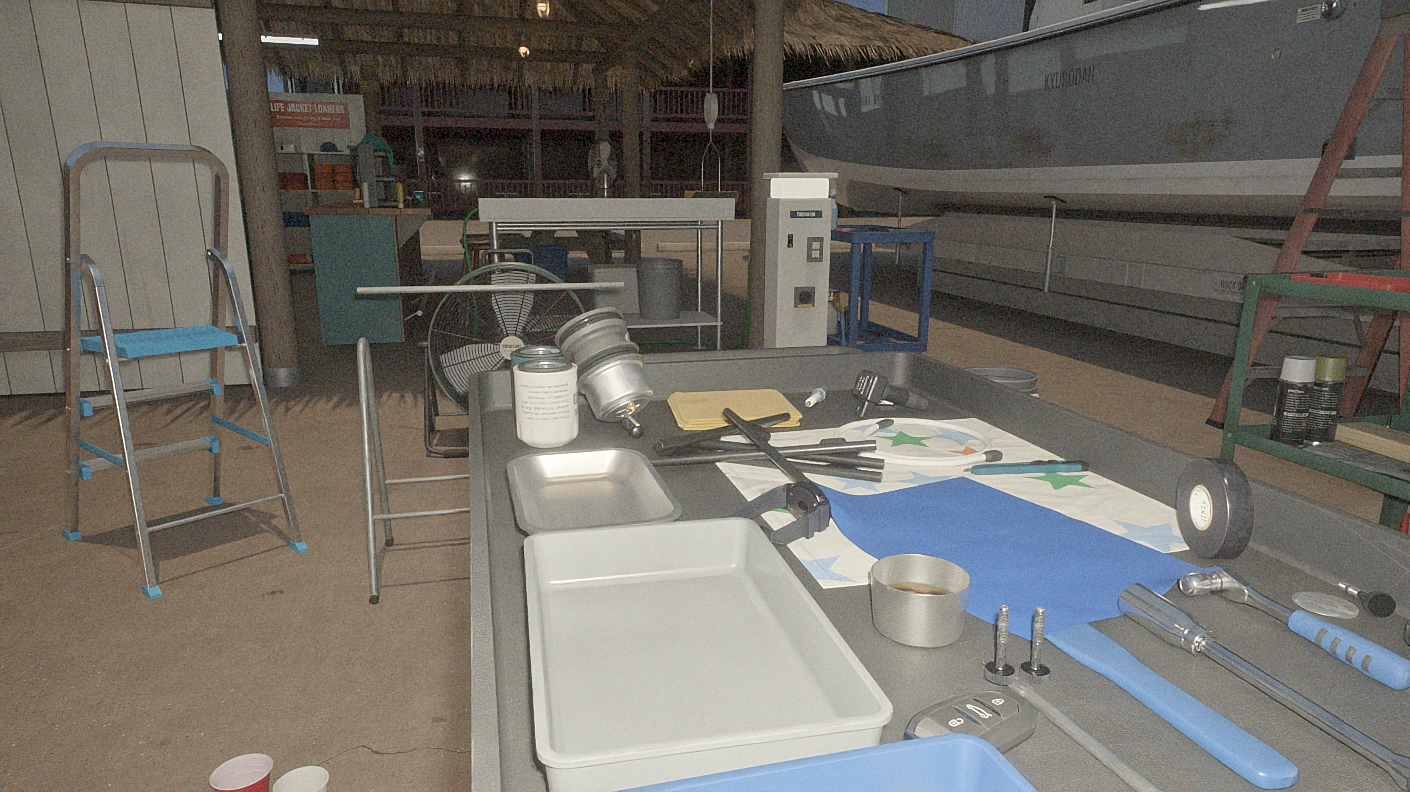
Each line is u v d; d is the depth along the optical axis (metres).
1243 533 0.696
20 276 4.533
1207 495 0.747
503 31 9.100
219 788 1.510
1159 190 5.210
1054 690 0.544
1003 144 6.584
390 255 6.144
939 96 7.359
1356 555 0.678
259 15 8.538
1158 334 6.405
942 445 1.041
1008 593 0.668
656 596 0.653
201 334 2.643
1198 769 0.474
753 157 5.348
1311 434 2.134
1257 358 5.630
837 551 0.741
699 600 0.647
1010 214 7.290
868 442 0.912
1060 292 7.554
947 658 0.578
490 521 0.805
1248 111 4.558
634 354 1.063
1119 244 6.057
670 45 10.011
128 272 4.639
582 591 0.661
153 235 4.627
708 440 0.982
